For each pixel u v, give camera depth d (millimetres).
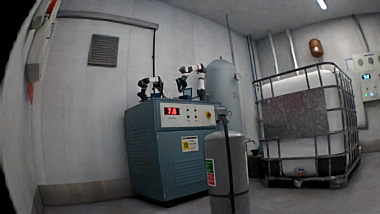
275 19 3720
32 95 1279
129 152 2187
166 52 2872
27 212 467
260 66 4769
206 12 3379
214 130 2315
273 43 4497
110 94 2203
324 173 1791
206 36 3545
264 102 2248
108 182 2055
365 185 1473
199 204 1893
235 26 4008
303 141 1952
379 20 2575
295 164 2019
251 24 3943
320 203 1412
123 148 2268
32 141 1369
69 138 1766
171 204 1833
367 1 2317
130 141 2156
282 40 4335
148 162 1893
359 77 3054
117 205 1849
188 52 3190
